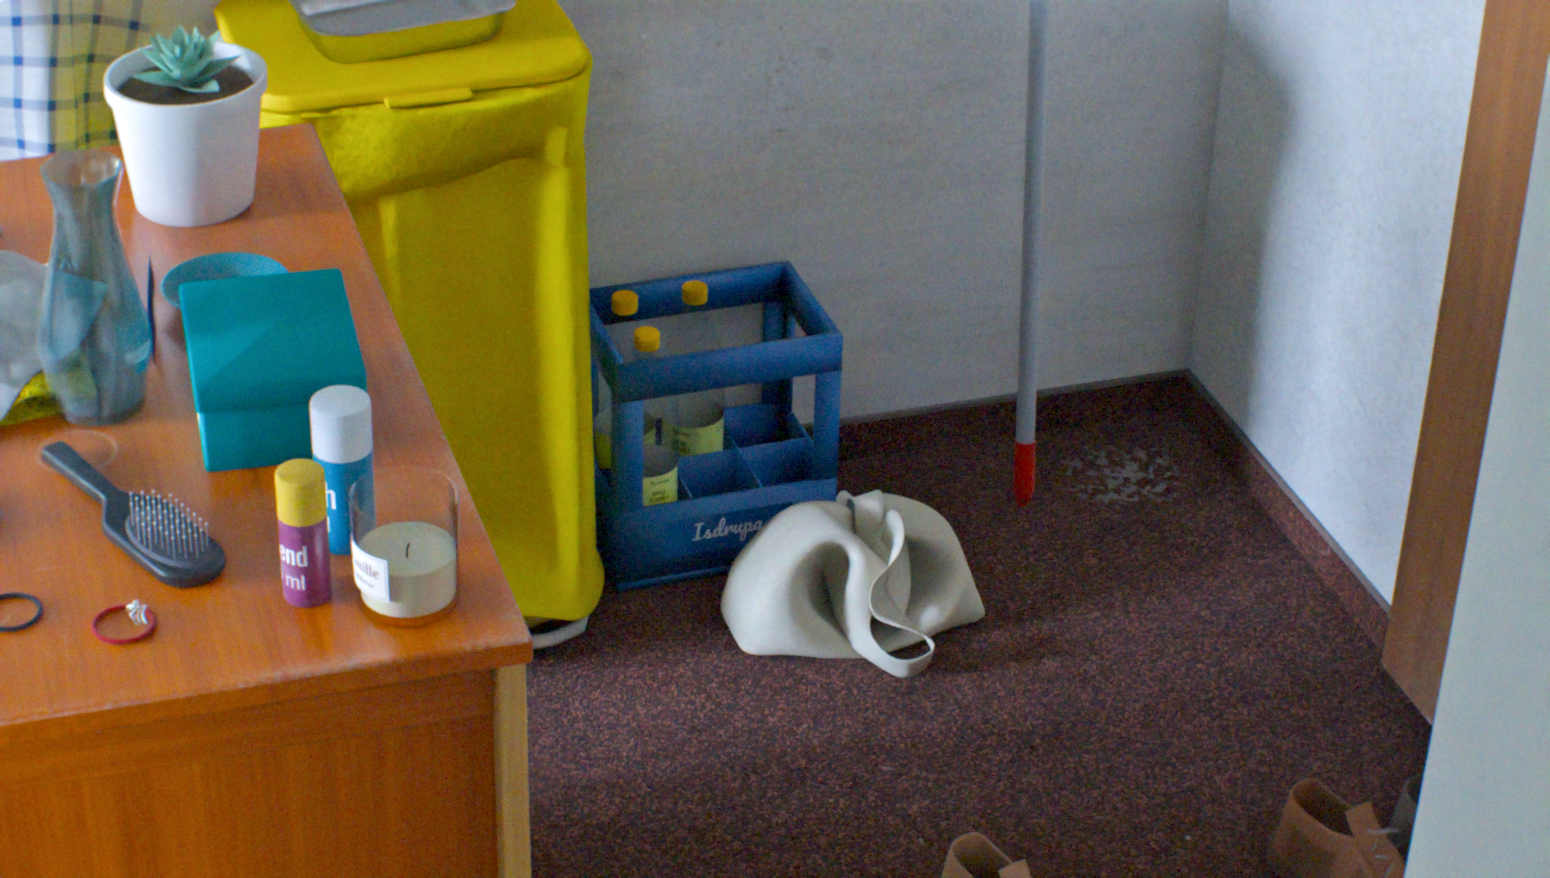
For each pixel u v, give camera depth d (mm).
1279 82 3457
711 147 3433
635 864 3030
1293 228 3478
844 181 3514
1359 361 3364
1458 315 3049
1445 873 516
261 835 2030
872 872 3031
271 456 2152
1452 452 3102
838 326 3617
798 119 3450
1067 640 3396
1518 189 2896
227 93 2454
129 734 1946
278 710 1975
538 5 3111
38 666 1935
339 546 2056
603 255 3461
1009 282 3665
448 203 3045
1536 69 2829
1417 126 3154
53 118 3017
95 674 1929
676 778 3155
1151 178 3653
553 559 3289
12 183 2540
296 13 3079
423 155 2969
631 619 3406
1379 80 3221
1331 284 3404
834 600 3391
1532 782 482
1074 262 3681
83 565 2038
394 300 3058
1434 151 3127
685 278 3480
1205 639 3405
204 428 2126
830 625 3360
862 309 3616
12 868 1977
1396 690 3329
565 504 3250
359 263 2429
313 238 2464
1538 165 455
